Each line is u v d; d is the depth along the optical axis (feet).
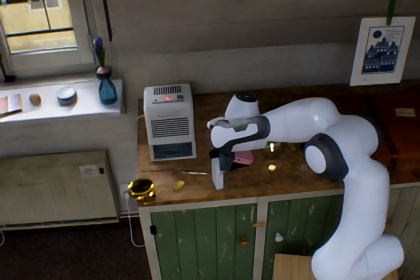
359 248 3.946
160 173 6.016
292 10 5.387
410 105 6.063
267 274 7.057
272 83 7.177
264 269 6.961
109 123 7.386
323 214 6.251
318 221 6.337
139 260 8.356
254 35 6.194
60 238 8.722
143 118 6.787
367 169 3.713
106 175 7.510
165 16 5.248
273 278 5.433
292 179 5.882
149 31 5.685
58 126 7.328
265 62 6.924
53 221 8.141
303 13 5.509
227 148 4.776
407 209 6.377
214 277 6.977
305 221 6.308
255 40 6.412
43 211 7.928
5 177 7.365
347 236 3.974
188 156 6.161
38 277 8.117
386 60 4.298
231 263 6.776
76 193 7.714
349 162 3.720
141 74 6.864
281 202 6.008
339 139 3.724
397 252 4.133
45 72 6.916
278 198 5.956
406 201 6.259
